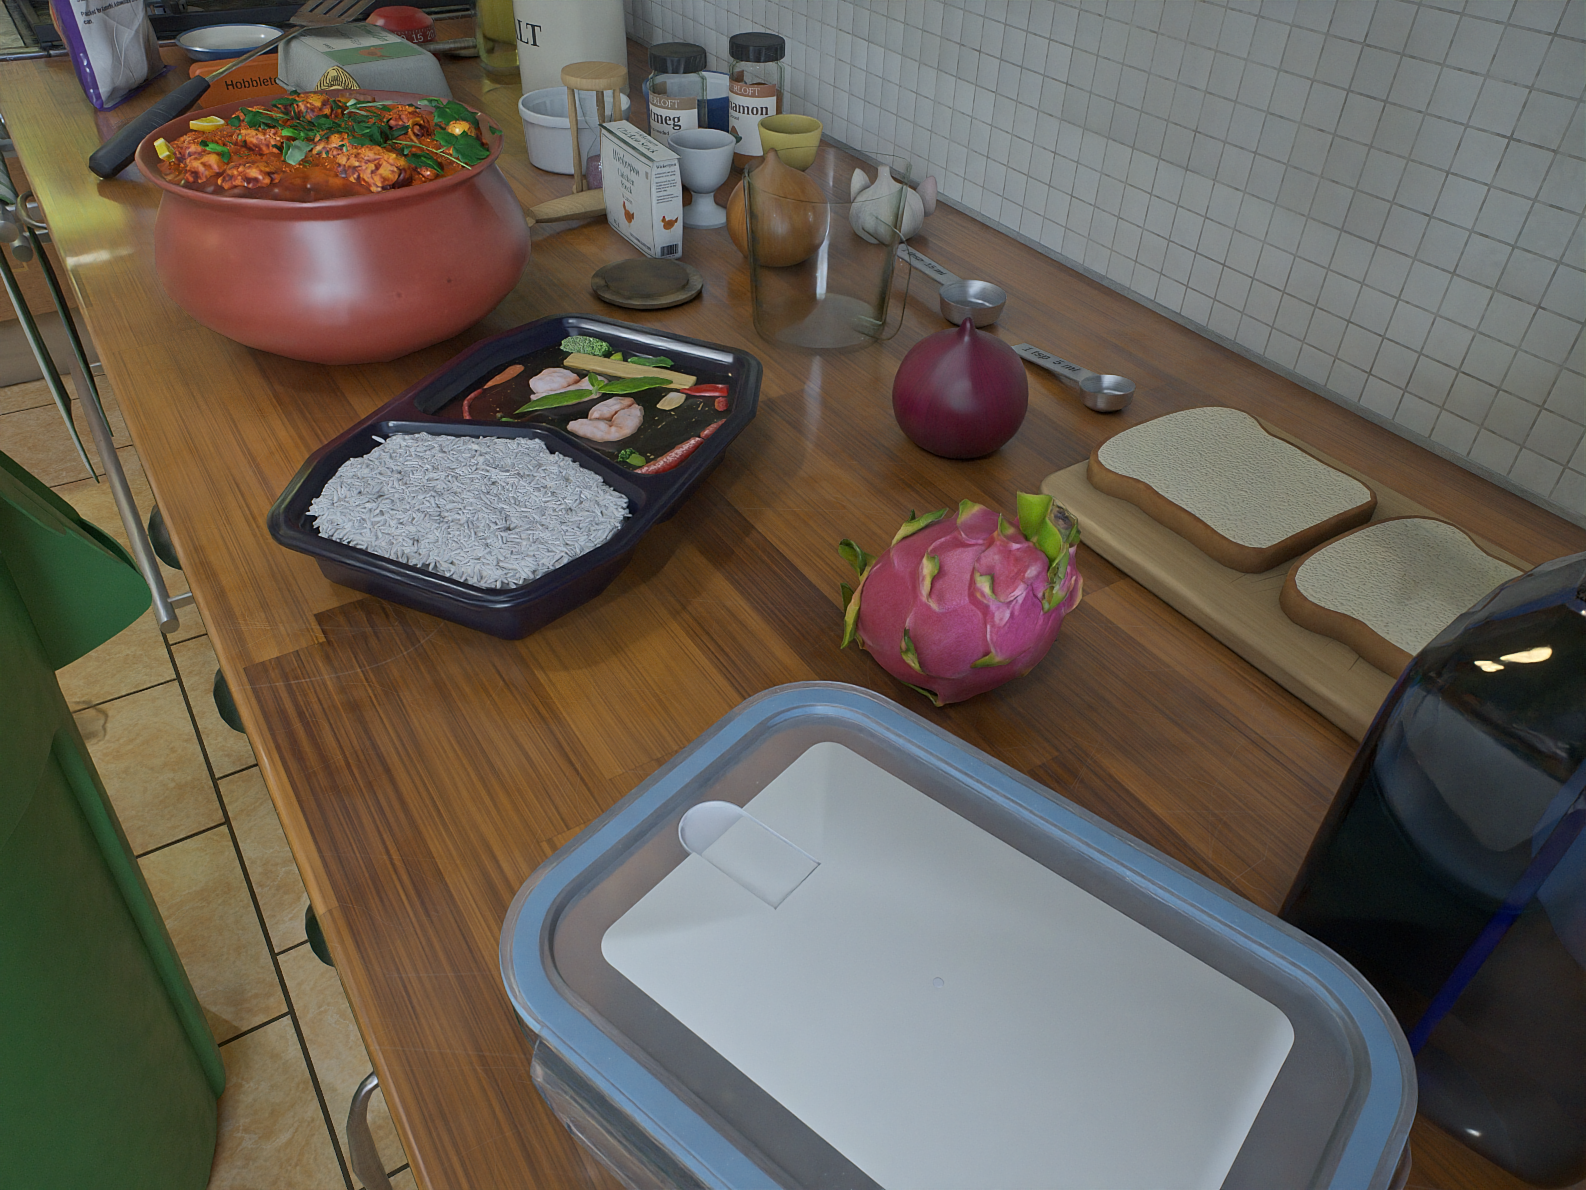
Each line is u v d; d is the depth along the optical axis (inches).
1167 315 30.66
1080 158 31.62
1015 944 12.25
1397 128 24.21
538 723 18.39
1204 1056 11.34
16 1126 34.67
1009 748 18.28
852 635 18.09
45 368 54.26
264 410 25.59
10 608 33.19
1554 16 21.27
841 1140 10.58
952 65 34.67
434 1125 13.38
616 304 29.98
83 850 37.58
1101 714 18.94
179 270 25.01
